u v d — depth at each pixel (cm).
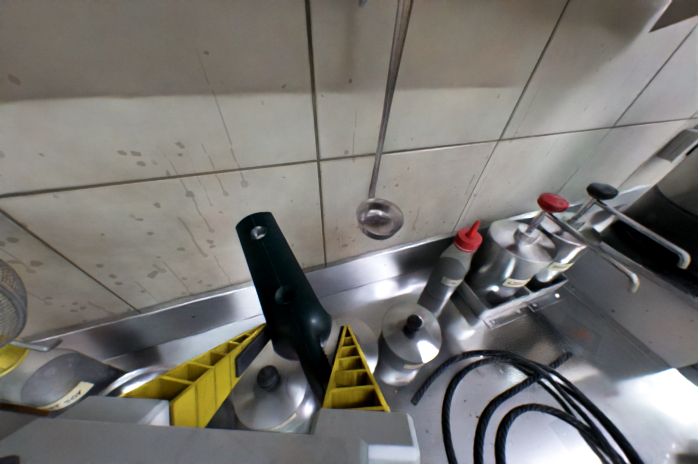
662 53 35.3
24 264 24.1
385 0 19.6
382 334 36.3
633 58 33.9
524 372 37.9
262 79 20.4
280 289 12.5
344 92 23.4
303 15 18.5
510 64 27.7
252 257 14.2
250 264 14.1
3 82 15.6
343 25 19.7
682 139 55.6
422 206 40.6
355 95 24.0
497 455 30.3
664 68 37.8
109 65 16.7
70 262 25.8
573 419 32.8
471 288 45.9
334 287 45.5
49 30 14.8
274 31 18.5
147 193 23.5
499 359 38.5
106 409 6.1
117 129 19.3
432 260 52.4
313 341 10.7
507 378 37.1
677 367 38.9
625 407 34.9
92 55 16.1
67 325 31.5
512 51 26.7
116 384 28.7
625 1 27.3
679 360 38.5
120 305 32.3
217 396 8.6
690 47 36.6
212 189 25.5
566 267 42.9
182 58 17.7
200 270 32.9
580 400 35.3
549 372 36.9
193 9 16.3
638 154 56.0
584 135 42.9
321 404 9.7
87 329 30.7
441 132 31.0
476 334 42.3
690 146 54.8
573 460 30.3
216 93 19.9
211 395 8.3
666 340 39.5
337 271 42.0
